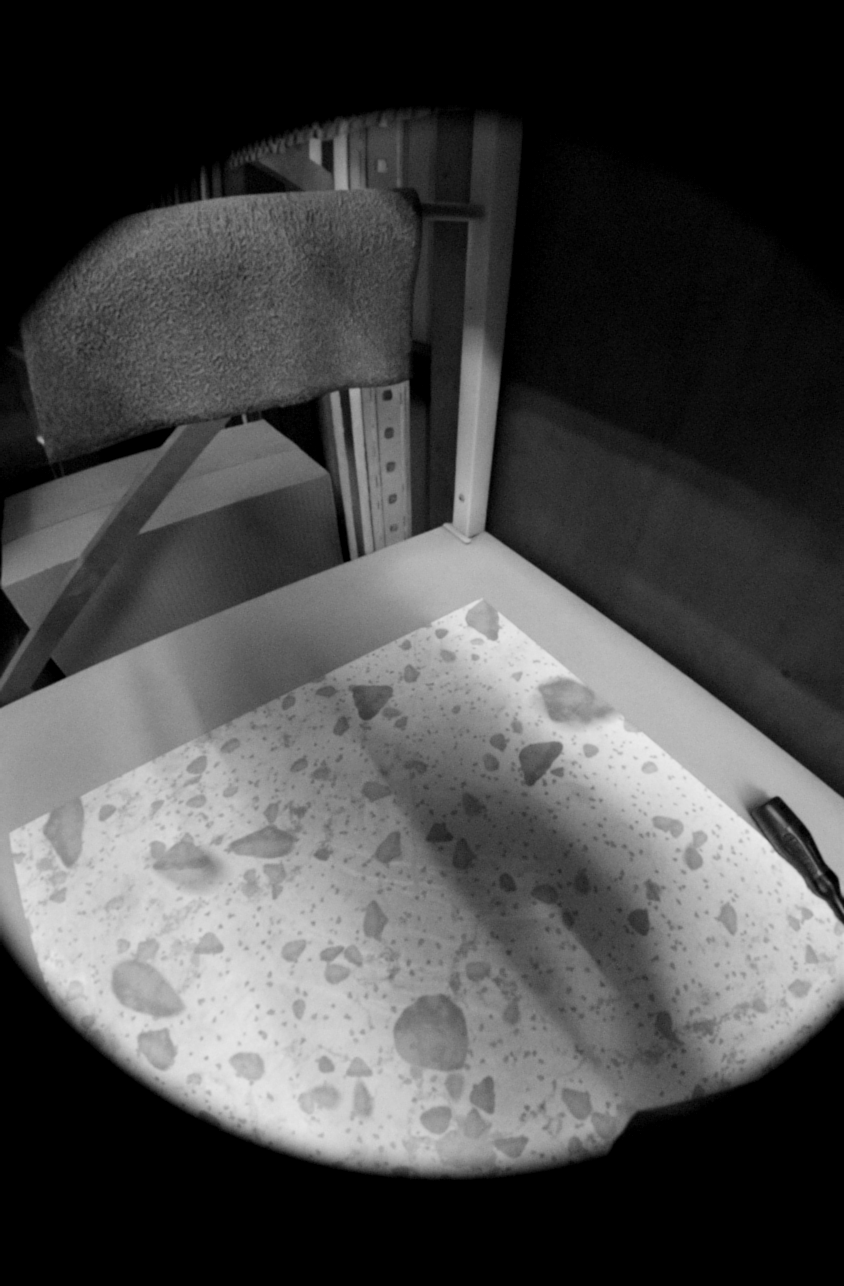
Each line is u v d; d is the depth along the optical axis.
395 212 0.306
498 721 0.394
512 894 0.299
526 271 0.398
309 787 0.347
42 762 0.346
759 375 0.292
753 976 0.261
